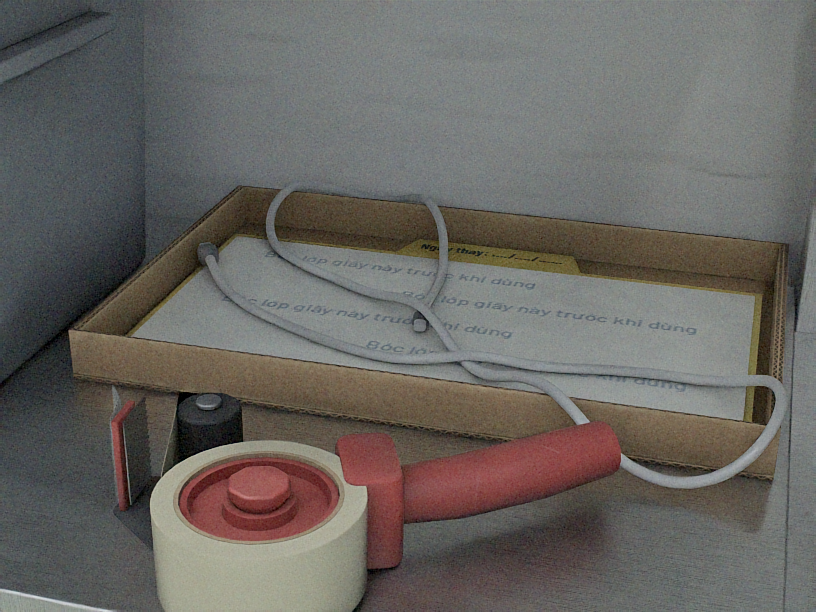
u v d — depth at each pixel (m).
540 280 0.958
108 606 0.632
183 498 0.627
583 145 1.029
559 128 1.029
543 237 1.016
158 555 0.612
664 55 0.984
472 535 0.690
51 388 0.829
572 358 0.846
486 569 0.663
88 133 0.885
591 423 0.711
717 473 0.714
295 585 0.592
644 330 0.885
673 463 0.751
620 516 0.707
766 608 0.636
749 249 0.976
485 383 0.815
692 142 1.005
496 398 0.764
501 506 0.680
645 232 0.993
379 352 0.837
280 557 0.583
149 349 0.816
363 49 1.045
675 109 0.998
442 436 0.781
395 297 0.900
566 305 0.919
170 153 1.128
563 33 0.998
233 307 0.911
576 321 0.896
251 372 0.802
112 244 0.948
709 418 0.734
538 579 0.656
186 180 1.135
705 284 0.978
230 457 0.658
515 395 0.760
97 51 0.878
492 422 0.772
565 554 0.675
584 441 0.696
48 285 0.866
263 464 0.659
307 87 1.071
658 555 0.675
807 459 0.799
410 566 0.664
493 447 0.685
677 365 0.839
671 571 0.662
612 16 0.983
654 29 0.979
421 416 0.783
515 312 0.908
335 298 0.926
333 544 0.597
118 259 0.962
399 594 0.644
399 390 0.780
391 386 0.780
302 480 0.654
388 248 1.034
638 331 0.883
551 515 0.707
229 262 0.982
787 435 0.786
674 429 0.742
